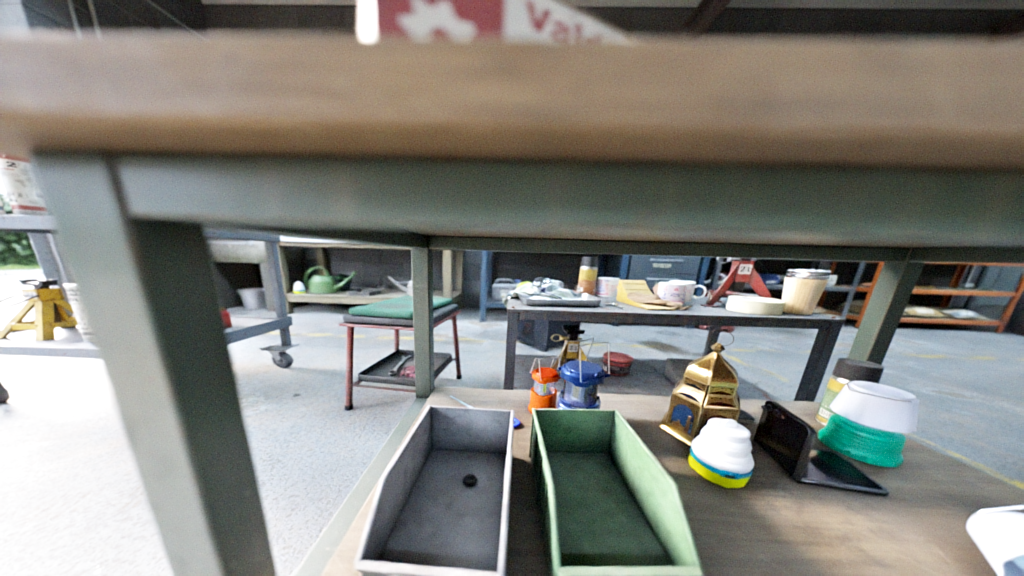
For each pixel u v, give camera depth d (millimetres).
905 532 389
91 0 1799
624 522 386
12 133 119
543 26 174
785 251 630
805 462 462
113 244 146
